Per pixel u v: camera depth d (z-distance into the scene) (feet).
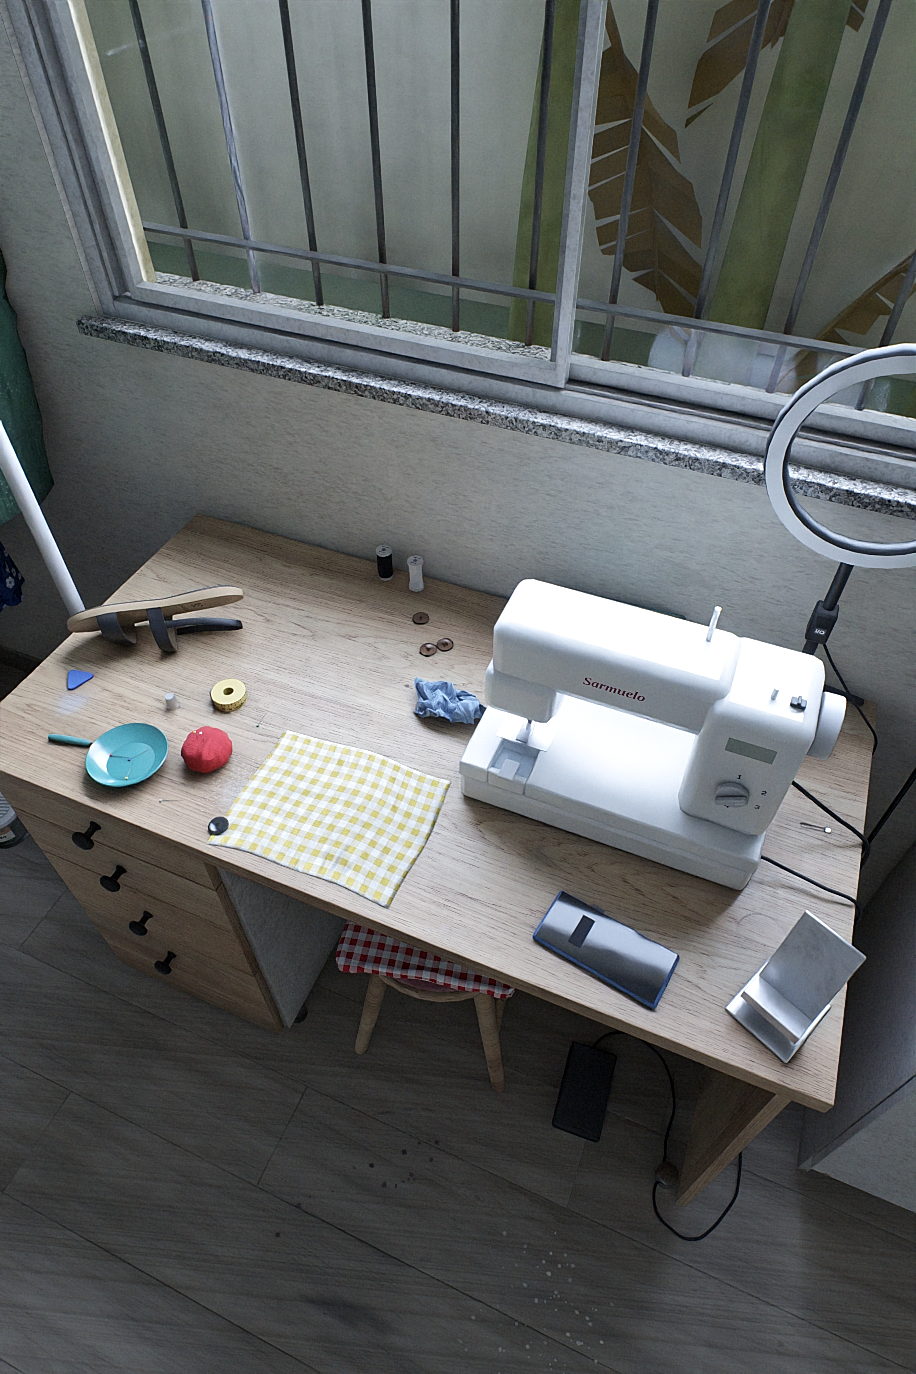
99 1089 5.208
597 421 3.683
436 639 4.349
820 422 3.420
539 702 3.212
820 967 2.866
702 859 3.318
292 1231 4.709
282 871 3.441
